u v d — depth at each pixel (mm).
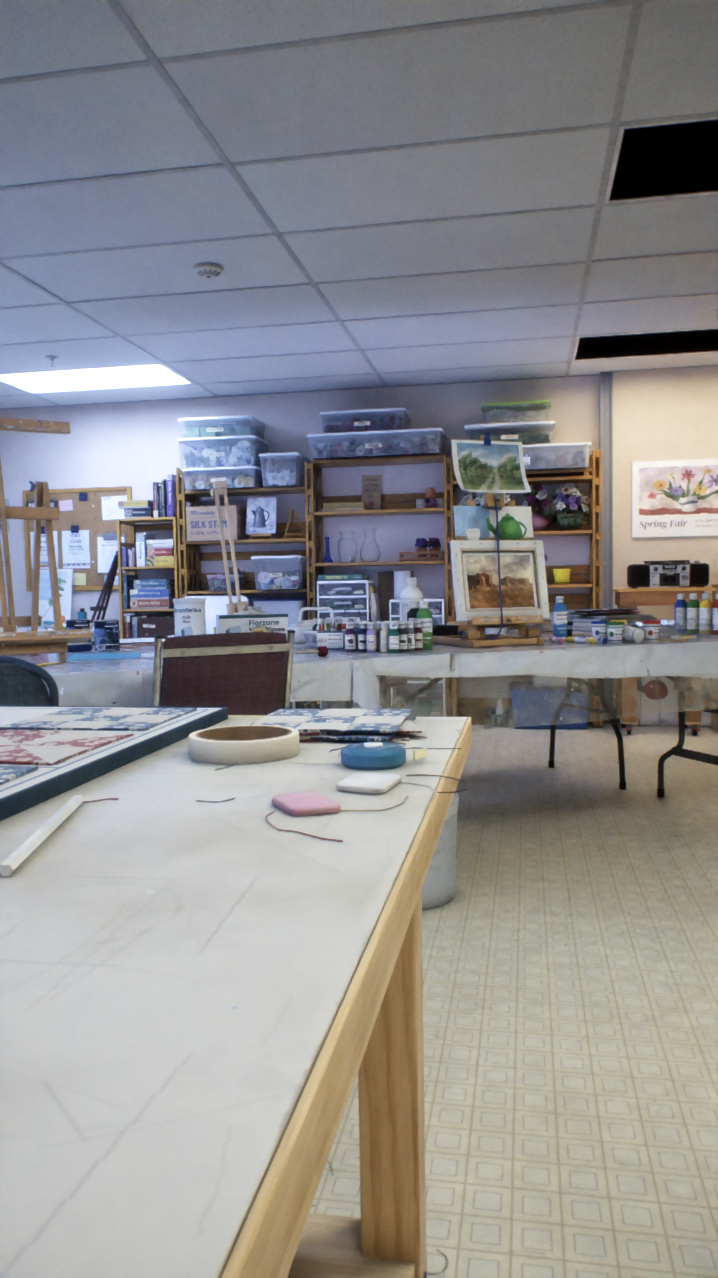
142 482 6813
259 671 2540
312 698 2709
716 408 5988
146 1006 309
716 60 2472
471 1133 1591
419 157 3000
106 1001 313
